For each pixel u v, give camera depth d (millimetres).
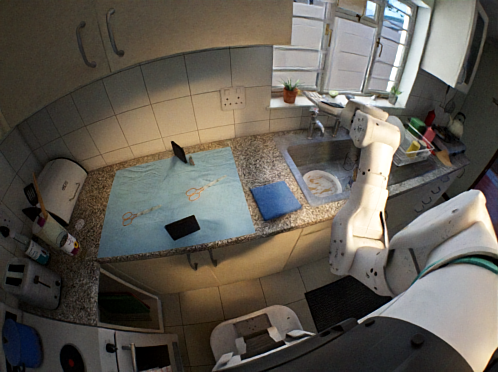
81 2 199
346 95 1053
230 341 806
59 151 752
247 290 1334
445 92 1038
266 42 442
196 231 676
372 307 1137
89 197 788
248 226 689
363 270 278
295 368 56
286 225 688
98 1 223
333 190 993
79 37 250
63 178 714
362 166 379
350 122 459
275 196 765
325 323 1117
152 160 952
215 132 998
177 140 972
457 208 100
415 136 1136
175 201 768
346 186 934
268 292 1318
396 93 1059
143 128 860
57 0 152
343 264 328
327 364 50
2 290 272
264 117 998
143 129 864
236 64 749
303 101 1006
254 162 915
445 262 69
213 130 986
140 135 883
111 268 708
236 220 706
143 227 683
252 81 828
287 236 813
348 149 1118
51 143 696
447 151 932
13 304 306
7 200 445
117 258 591
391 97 1078
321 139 1039
